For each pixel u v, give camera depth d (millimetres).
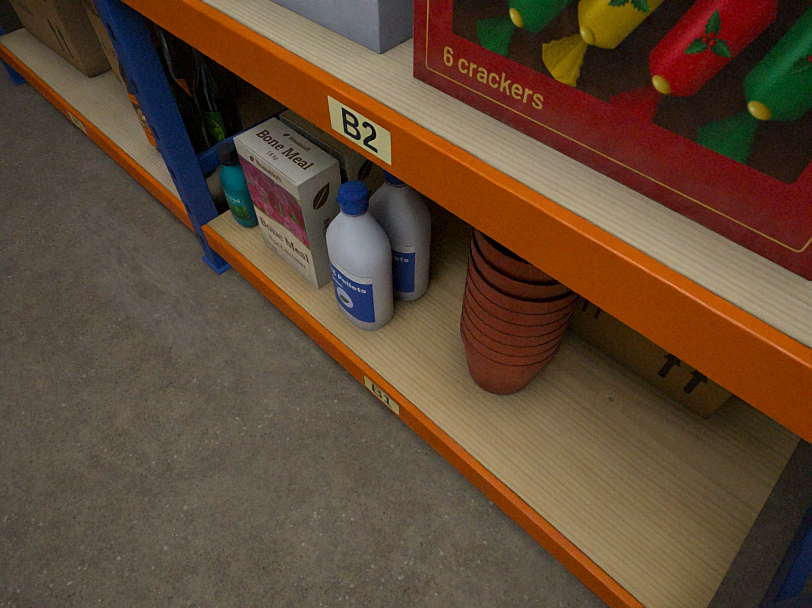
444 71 390
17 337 940
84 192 1169
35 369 901
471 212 379
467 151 363
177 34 549
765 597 514
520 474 674
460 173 363
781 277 295
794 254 290
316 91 429
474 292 587
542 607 691
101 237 1087
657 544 625
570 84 325
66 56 1245
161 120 777
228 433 834
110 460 807
